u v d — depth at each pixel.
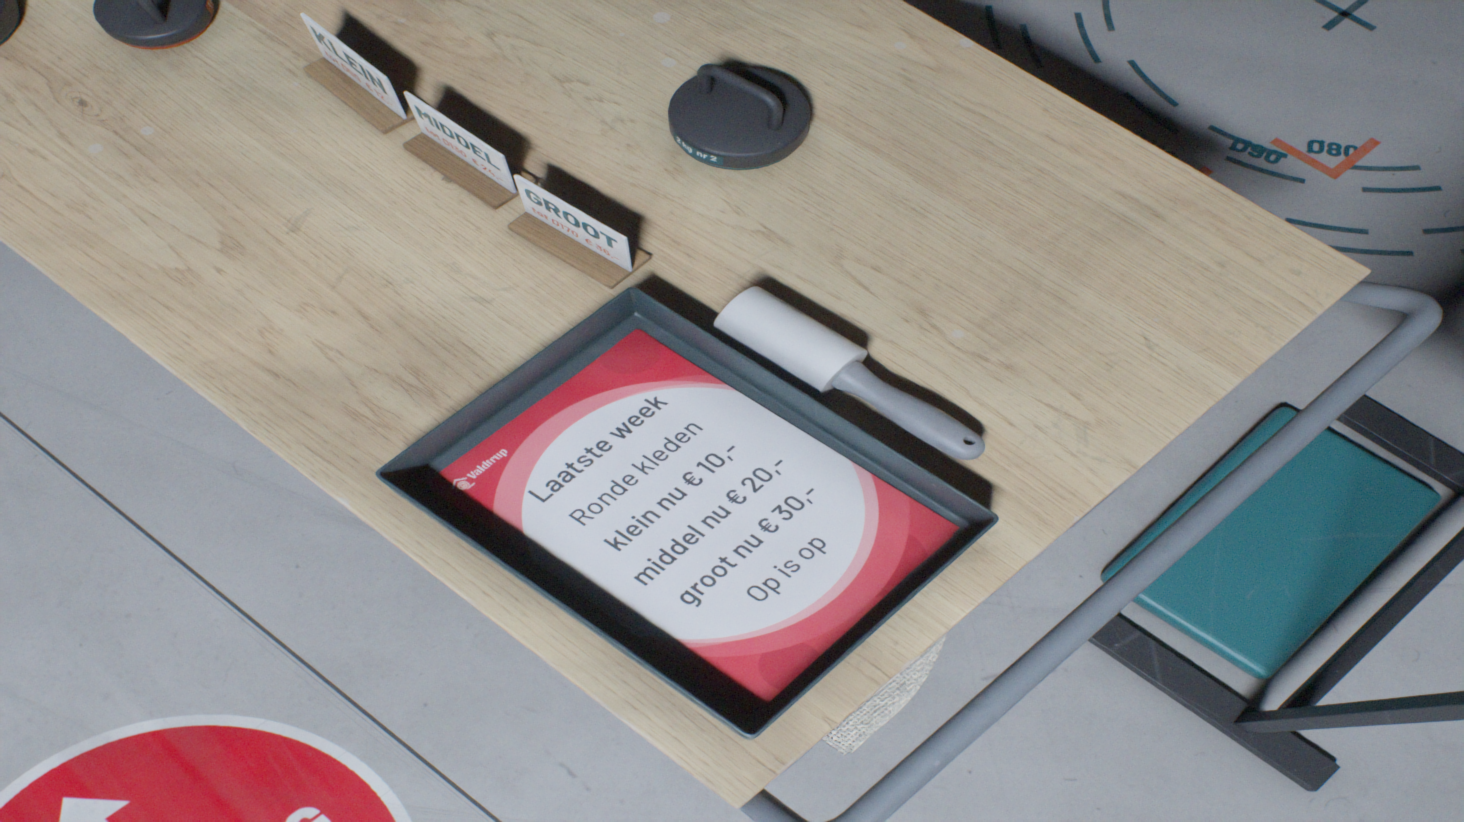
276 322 0.912
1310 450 1.752
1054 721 1.626
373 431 0.880
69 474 1.722
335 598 1.663
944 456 0.886
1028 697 1.638
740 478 0.868
